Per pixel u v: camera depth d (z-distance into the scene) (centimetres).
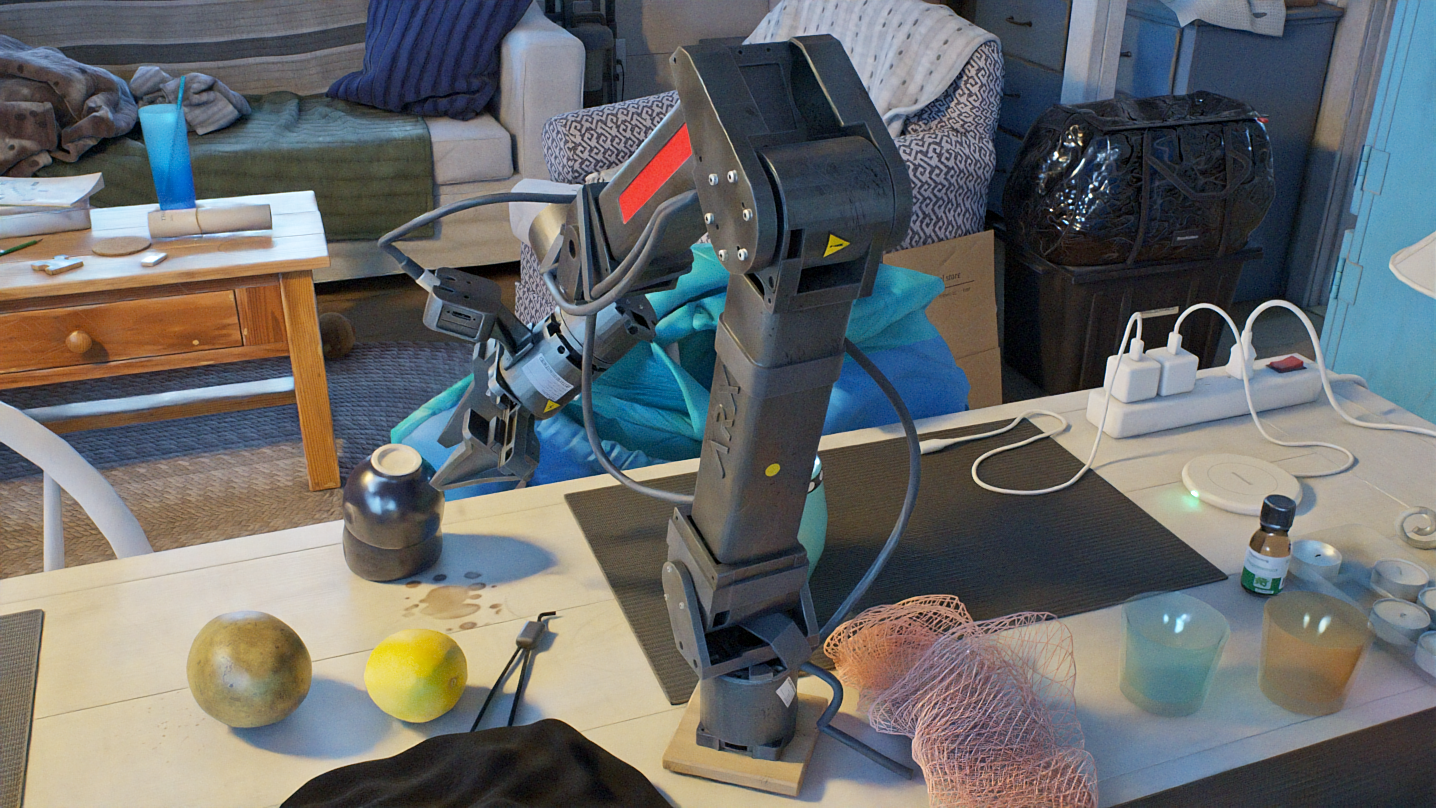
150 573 100.4
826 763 82.1
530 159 352.8
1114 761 82.5
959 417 125.9
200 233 245.3
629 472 115.5
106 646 92.1
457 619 95.4
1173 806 78.7
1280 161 343.9
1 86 306.1
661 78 463.5
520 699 87.4
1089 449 120.3
